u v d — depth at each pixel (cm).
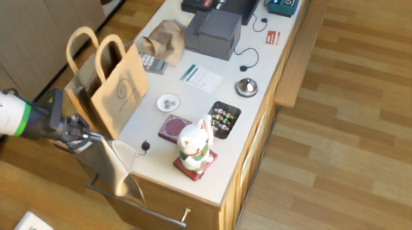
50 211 203.7
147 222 165.1
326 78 256.9
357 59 267.2
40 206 205.8
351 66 263.1
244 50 142.7
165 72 137.6
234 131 119.7
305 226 192.7
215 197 105.6
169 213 135.8
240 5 154.1
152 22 156.4
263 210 199.1
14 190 212.7
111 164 108.8
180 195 109.2
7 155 227.9
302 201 201.4
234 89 131.0
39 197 209.3
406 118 233.0
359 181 207.4
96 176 130.1
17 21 210.4
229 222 151.1
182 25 154.3
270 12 156.1
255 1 155.4
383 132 227.1
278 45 144.3
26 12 214.6
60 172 218.8
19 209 205.2
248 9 152.2
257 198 203.5
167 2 164.8
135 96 123.9
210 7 154.1
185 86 132.8
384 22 291.5
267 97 132.5
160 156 114.9
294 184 207.9
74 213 202.4
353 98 244.8
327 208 198.3
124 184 124.5
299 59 170.4
